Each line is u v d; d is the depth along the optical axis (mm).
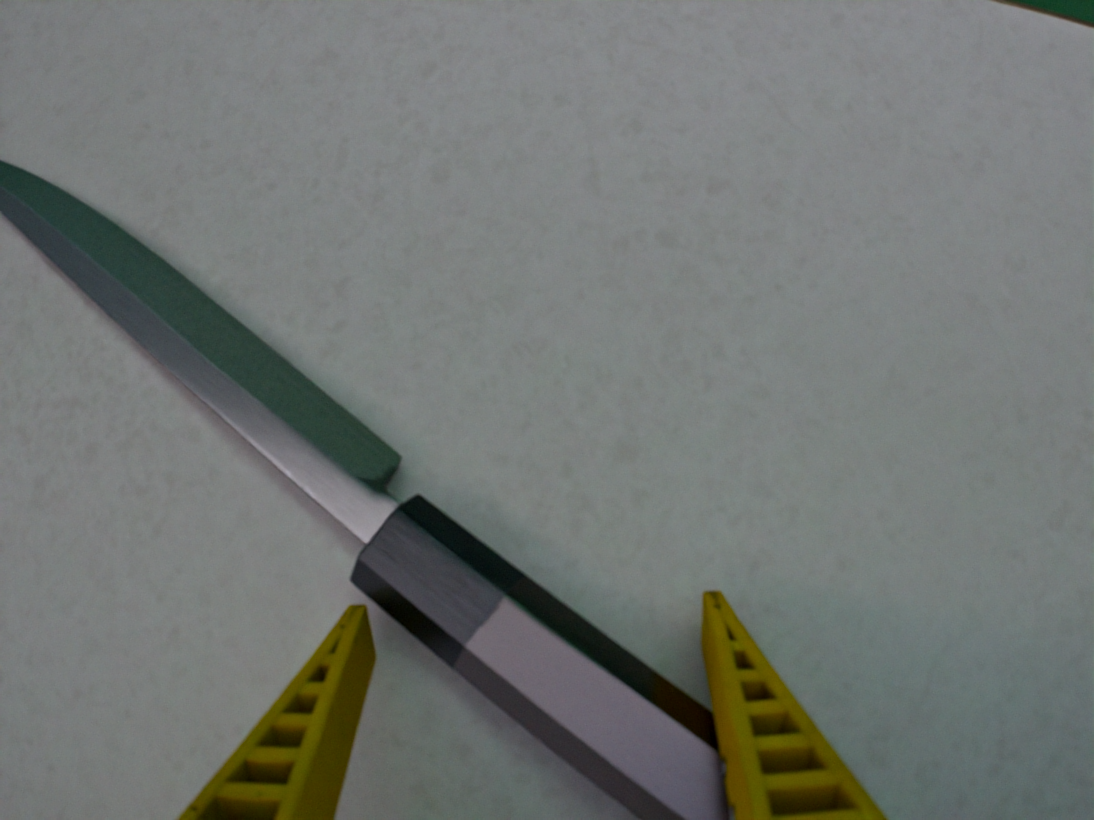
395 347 236
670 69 253
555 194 244
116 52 278
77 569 227
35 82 279
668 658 207
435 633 196
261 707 213
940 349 221
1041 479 209
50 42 284
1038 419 213
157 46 276
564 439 224
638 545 215
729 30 255
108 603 224
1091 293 221
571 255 239
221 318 237
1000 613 201
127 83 273
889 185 236
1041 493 208
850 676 201
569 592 214
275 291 244
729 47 253
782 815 144
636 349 229
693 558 213
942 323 223
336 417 224
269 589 221
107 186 262
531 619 192
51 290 253
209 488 230
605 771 182
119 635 221
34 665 221
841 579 208
